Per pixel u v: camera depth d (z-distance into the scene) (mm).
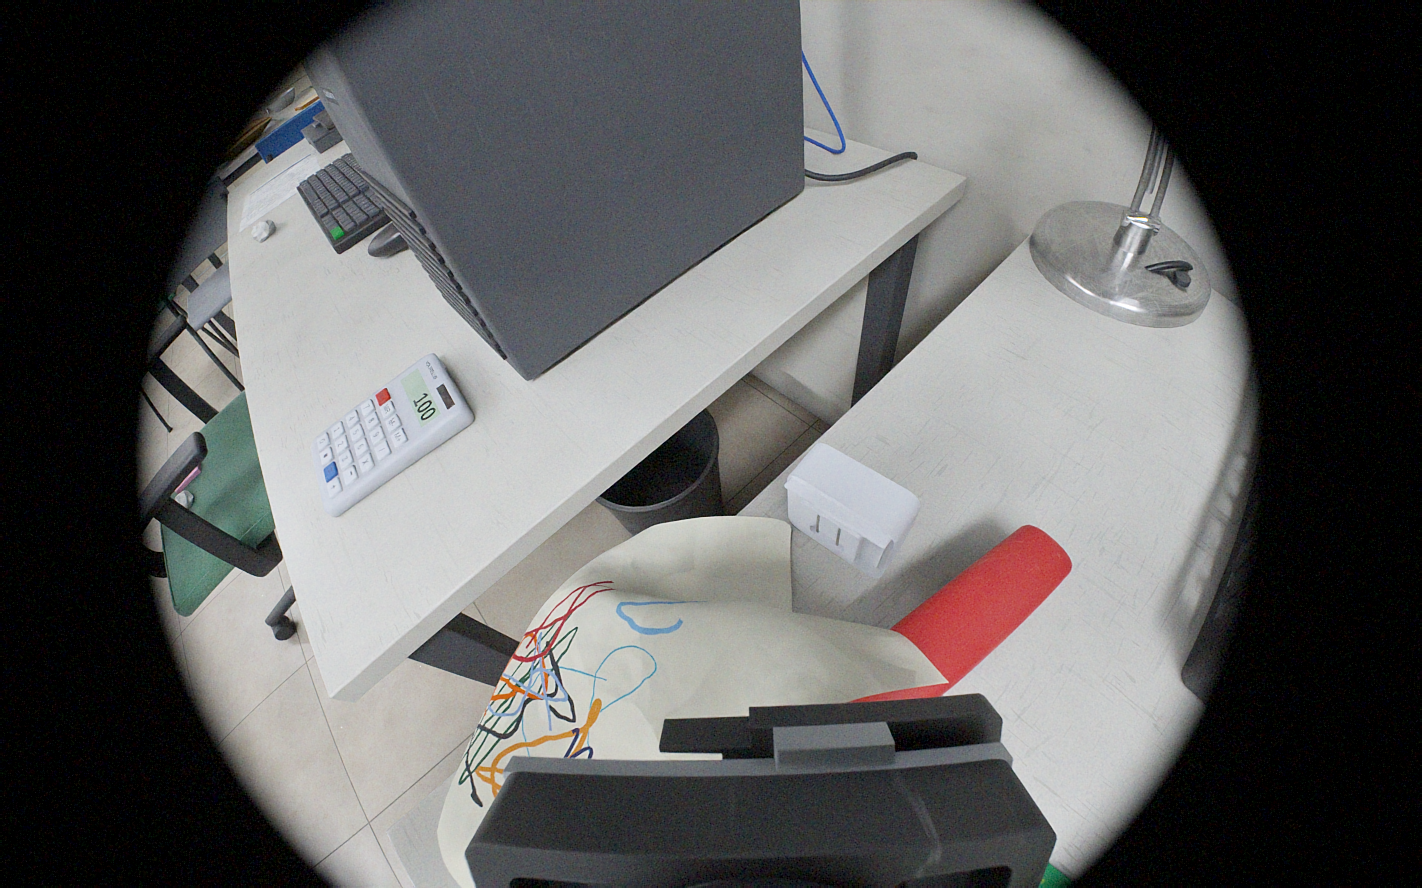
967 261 660
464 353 466
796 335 832
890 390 359
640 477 1139
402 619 321
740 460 1226
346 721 1013
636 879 72
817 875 70
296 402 477
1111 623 248
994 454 317
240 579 1282
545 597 1110
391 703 1024
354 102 224
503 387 429
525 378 411
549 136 307
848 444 340
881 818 75
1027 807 72
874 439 339
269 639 1158
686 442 1071
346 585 343
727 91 375
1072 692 234
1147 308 343
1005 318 380
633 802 83
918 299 773
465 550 344
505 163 299
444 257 314
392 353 489
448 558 342
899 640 205
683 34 321
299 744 993
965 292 696
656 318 446
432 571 338
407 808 896
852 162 545
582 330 421
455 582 331
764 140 432
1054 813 205
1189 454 290
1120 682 231
